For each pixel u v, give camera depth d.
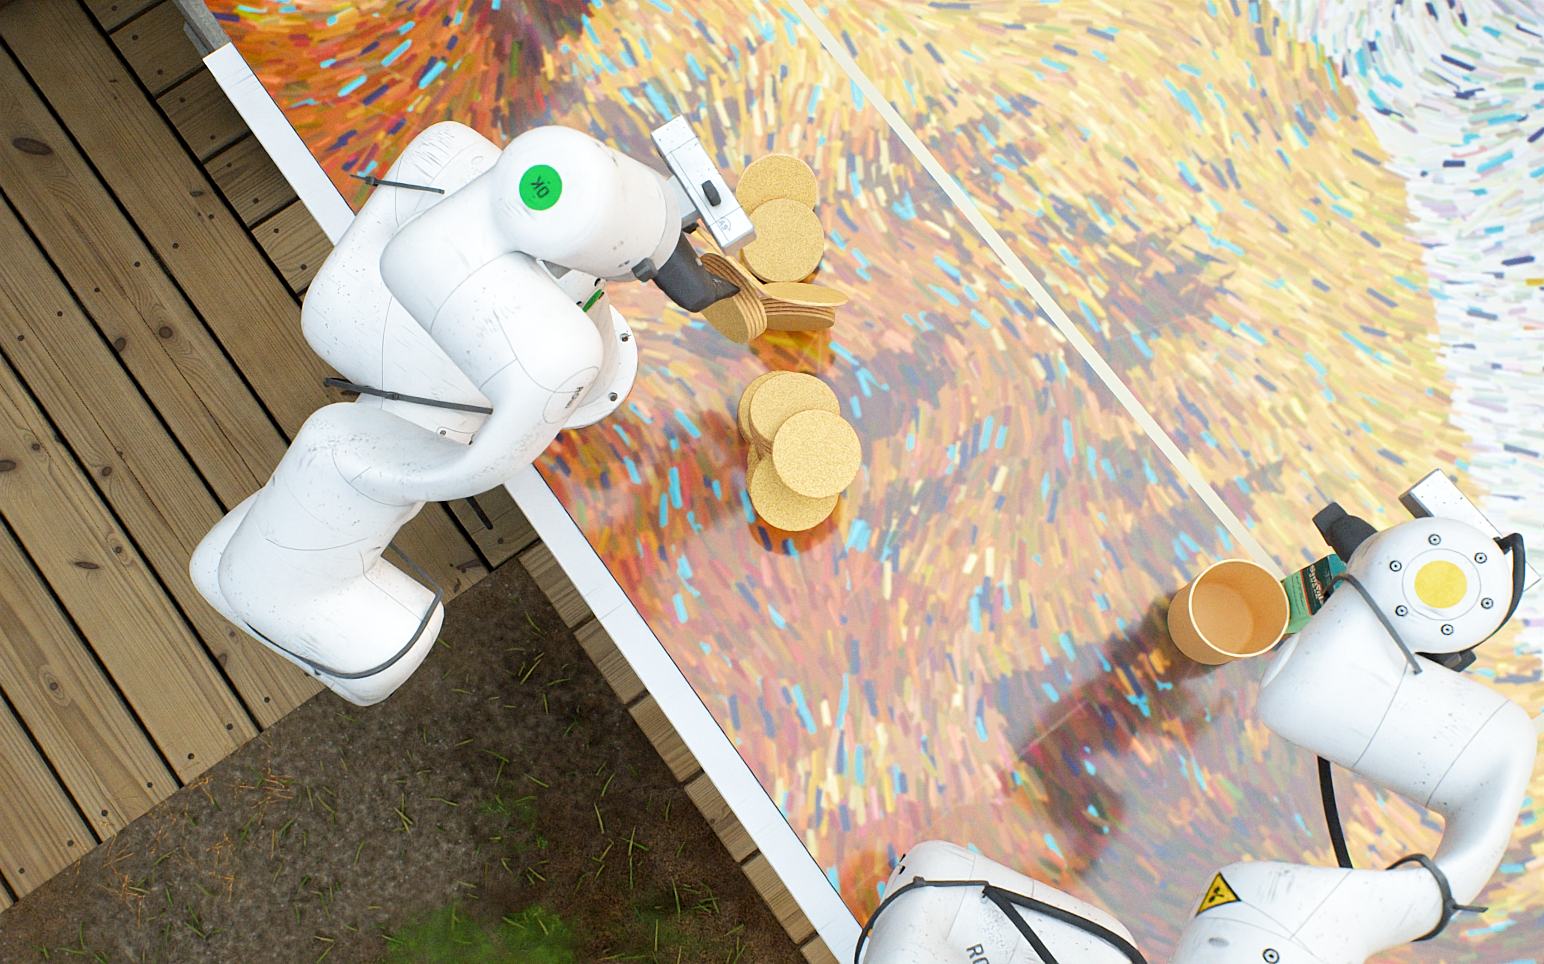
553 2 1.597
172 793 2.248
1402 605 0.944
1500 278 1.547
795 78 1.583
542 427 0.995
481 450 0.988
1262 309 1.539
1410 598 0.943
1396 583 0.945
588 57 1.585
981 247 1.549
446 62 1.583
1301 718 0.957
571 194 0.954
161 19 2.485
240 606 1.114
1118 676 1.466
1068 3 1.602
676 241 1.074
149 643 2.291
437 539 2.324
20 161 2.435
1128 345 1.530
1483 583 0.935
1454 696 0.941
